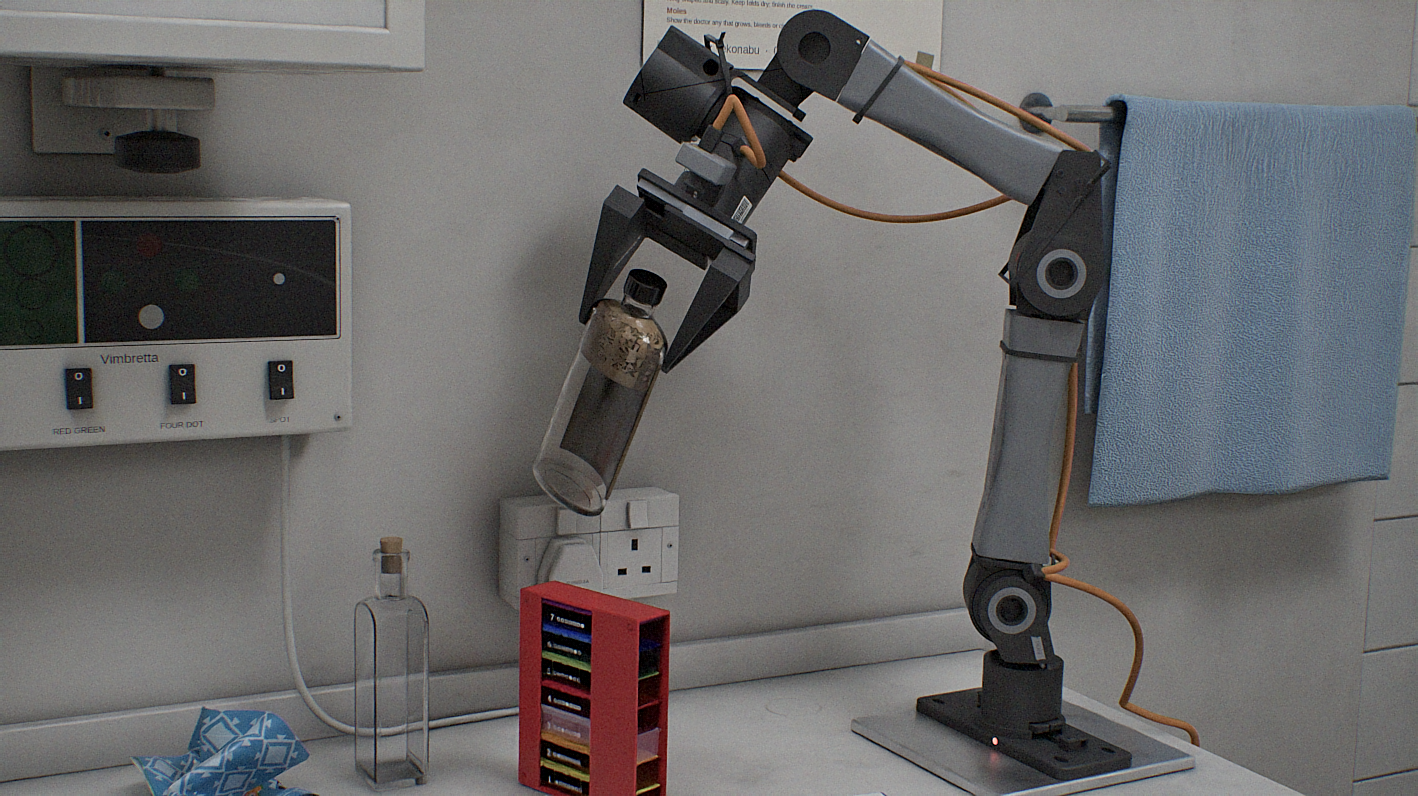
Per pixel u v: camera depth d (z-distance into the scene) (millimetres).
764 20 1562
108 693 1388
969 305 1709
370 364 1446
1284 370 1789
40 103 1292
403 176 1437
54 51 992
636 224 1378
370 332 1443
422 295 1458
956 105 1375
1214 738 1938
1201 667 1914
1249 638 1941
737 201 1375
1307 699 1995
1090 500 1722
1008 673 1438
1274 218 1771
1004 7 1679
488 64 1456
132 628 1389
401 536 1479
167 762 1338
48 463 1343
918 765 1432
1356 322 1843
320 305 1332
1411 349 1993
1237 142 1740
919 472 1710
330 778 1372
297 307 1324
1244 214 1766
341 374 1347
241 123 1373
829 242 1628
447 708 1503
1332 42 1873
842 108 1614
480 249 1475
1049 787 1366
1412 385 2002
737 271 1344
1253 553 1926
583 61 1493
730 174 1323
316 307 1330
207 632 1416
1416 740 2088
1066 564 1436
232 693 1433
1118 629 1853
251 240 1301
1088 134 1745
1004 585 1417
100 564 1371
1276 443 1798
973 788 1370
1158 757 1435
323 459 1440
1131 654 1866
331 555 1454
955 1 1653
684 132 1393
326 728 1456
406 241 1446
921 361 1692
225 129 1368
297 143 1394
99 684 1383
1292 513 1944
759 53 1564
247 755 1293
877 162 1639
